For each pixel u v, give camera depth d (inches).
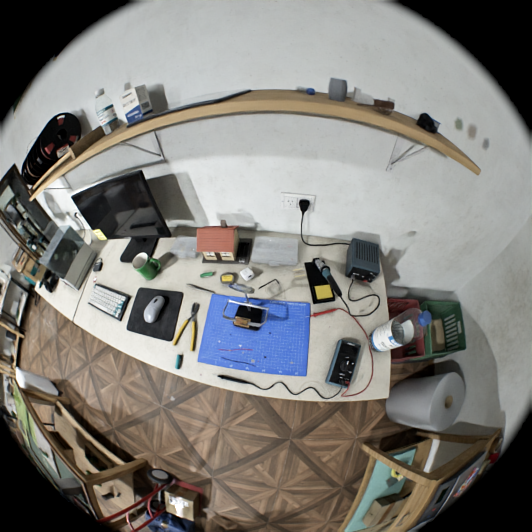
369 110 7.53
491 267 21.28
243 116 15.29
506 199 9.30
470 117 5.51
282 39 7.06
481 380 16.37
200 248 25.60
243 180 23.02
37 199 25.00
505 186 8.02
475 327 24.73
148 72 9.13
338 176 20.01
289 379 19.48
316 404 40.25
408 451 21.27
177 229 32.71
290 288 25.49
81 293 26.62
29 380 19.24
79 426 24.28
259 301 24.63
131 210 22.14
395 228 24.65
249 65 10.00
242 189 24.36
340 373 18.23
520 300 10.13
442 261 27.55
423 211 20.16
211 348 21.66
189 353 21.45
